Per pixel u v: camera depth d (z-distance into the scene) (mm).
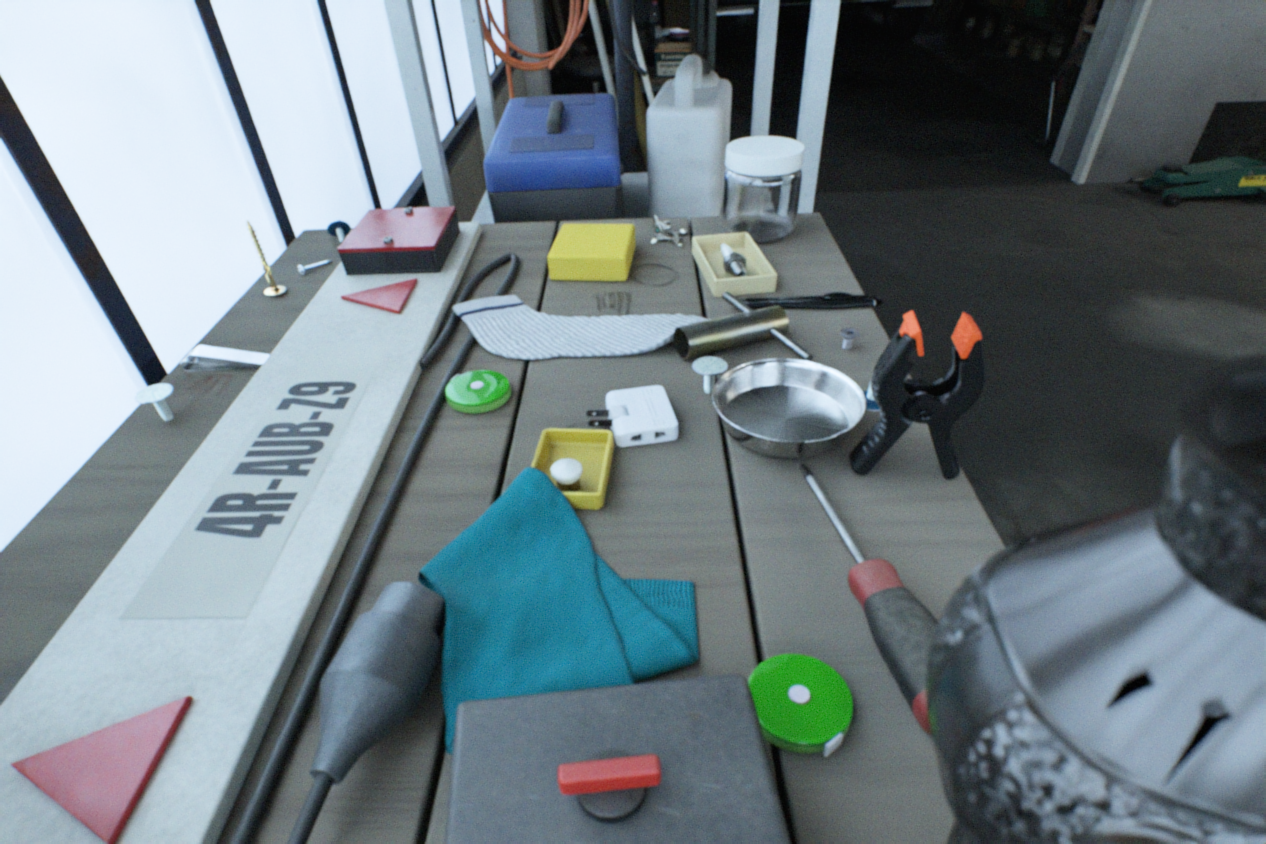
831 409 531
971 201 2930
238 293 860
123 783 315
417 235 738
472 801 264
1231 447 132
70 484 509
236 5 874
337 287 717
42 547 460
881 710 348
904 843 300
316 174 1076
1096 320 2138
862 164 3351
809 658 361
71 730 341
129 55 688
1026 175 3144
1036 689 136
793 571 420
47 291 585
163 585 412
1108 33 2856
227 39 853
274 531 443
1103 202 2861
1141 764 122
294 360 607
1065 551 146
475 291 728
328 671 333
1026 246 2568
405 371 586
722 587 412
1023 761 136
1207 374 125
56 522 478
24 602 423
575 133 1173
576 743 280
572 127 1203
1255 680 115
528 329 653
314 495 469
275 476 486
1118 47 2799
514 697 298
